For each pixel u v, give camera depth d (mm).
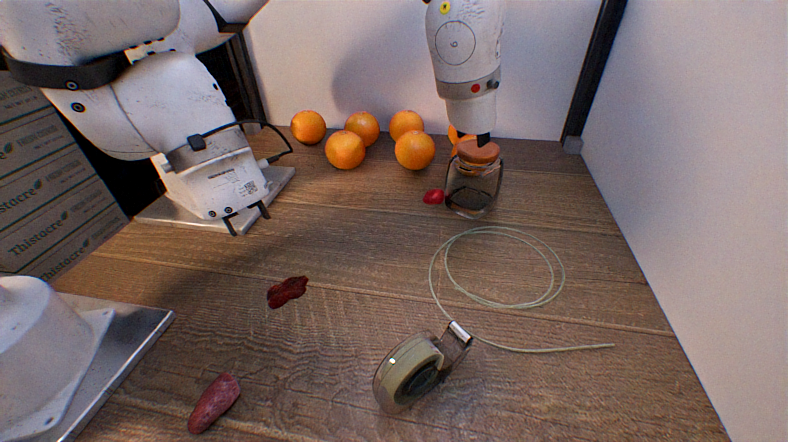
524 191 571
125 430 292
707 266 318
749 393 263
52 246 1135
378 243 476
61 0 229
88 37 250
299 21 669
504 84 670
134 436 288
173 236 499
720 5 334
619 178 503
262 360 340
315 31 675
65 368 303
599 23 561
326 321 375
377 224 510
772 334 249
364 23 650
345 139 595
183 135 308
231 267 445
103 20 247
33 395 283
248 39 710
